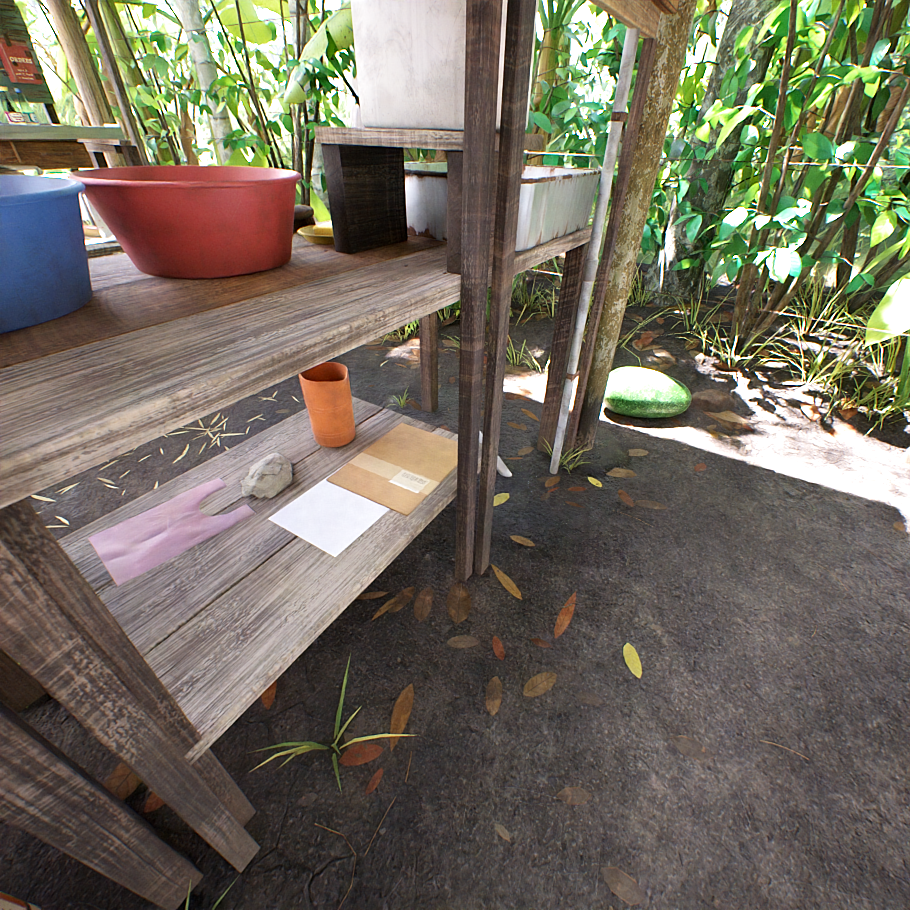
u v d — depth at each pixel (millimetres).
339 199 771
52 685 340
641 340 2215
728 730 835
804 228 1803
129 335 481
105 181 556
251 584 745
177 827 698
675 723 842
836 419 1739
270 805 724
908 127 3853
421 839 694
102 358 433
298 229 969
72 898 631
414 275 713
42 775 400
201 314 540
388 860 673
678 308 2472
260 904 631
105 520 855
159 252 627
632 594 1078
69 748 782
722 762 791
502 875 663
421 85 668
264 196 636
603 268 1168
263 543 819
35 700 843
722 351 2061
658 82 971
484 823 712
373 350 2227
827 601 1077
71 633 339
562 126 2188
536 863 675
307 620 693
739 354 1972
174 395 378
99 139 1891
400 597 1050
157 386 390
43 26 32992
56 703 841
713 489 1411
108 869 499
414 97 682
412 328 2339
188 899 579
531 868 670
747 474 1479
